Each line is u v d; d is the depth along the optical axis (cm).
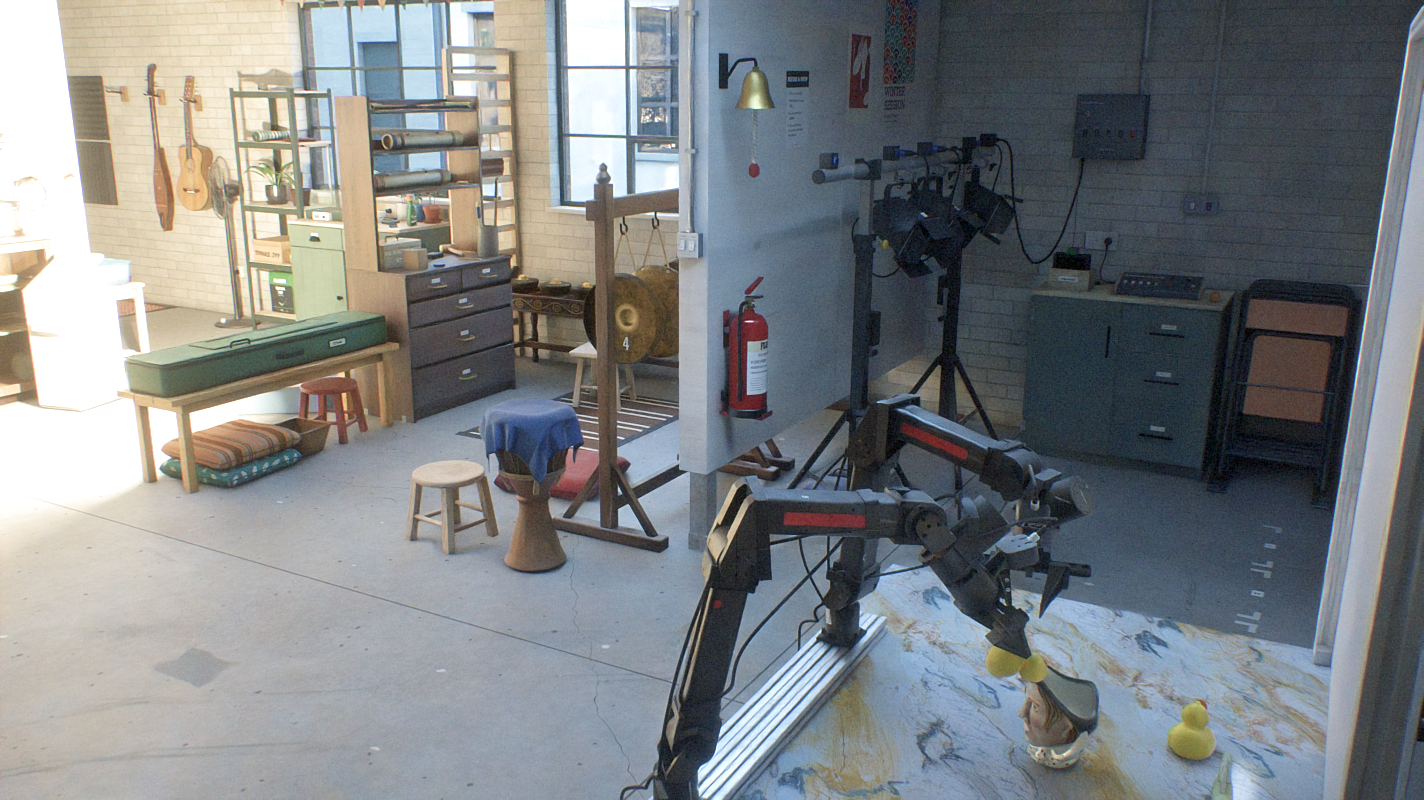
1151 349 533.6
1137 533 475.3
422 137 637.6
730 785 164.5
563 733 326.4
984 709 190.9
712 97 406.4
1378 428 165.1
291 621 393.5
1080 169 578.4
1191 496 518.8
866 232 432.1
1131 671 203.6
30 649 373.1
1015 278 606.6
